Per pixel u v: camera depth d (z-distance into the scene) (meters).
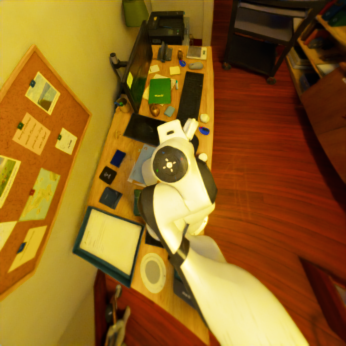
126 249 0.693
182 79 1.250
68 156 0.746
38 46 0.567
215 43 2.414
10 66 0.464
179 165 0.290
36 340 0.617
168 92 1.181
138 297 1.049
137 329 0.989
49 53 0.625
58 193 0.667
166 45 1.468
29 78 0.528
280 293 0.957
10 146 0.457
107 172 0.966
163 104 1.165
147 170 0.914
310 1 1.034
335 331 0.869
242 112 1.726
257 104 1.727
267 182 1.267
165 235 0.300
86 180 0.918
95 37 0.937
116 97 1.270
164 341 0.951
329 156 1.113
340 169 1.051
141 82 1.030
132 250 0.686
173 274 0.617
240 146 1.527
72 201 0.783
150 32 1.624
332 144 1.097
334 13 1.308
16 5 0.451
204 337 0.536
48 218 0.597
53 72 0.633
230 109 1.784
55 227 0.652
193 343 0.929
